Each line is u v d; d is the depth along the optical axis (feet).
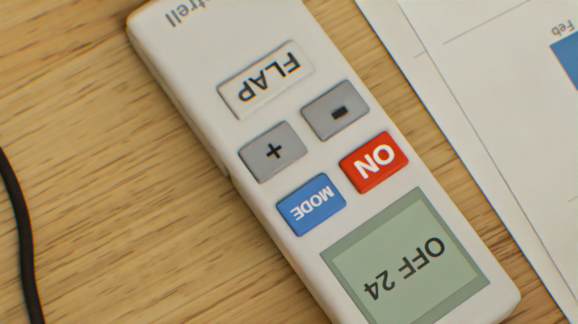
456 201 1.298
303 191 1.218
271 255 1.281
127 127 1.307
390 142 1.231
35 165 1.296
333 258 1.209
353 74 1.255
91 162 1.298
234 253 1.280
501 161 1.302
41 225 1.282
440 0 1.340
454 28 1.333
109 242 1.279
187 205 1.290
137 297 1.268
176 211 1.288
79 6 1.336
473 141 1.308
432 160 1.307
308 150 1.234
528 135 1.309
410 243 1.213
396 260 1.209
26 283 1.253
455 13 1.337
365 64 1.329
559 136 1.310
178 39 1.256
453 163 1.307
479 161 1.304
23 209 1.271
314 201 1.216
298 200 1.215
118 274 1.272
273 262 1.279
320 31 1.264
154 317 1.264
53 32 1.328
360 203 1.223
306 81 1.250
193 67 1.250
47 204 1.287
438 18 1.335
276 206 1.216
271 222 1.222
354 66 1.328
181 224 1.286
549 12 1.340
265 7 1.266
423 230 1.216
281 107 1.243
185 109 1.254
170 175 1.297
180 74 1.248
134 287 1.270
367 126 1.241
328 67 1.253
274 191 1.224
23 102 1.310
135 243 1.280
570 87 1.322
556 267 1.281
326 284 1.205
